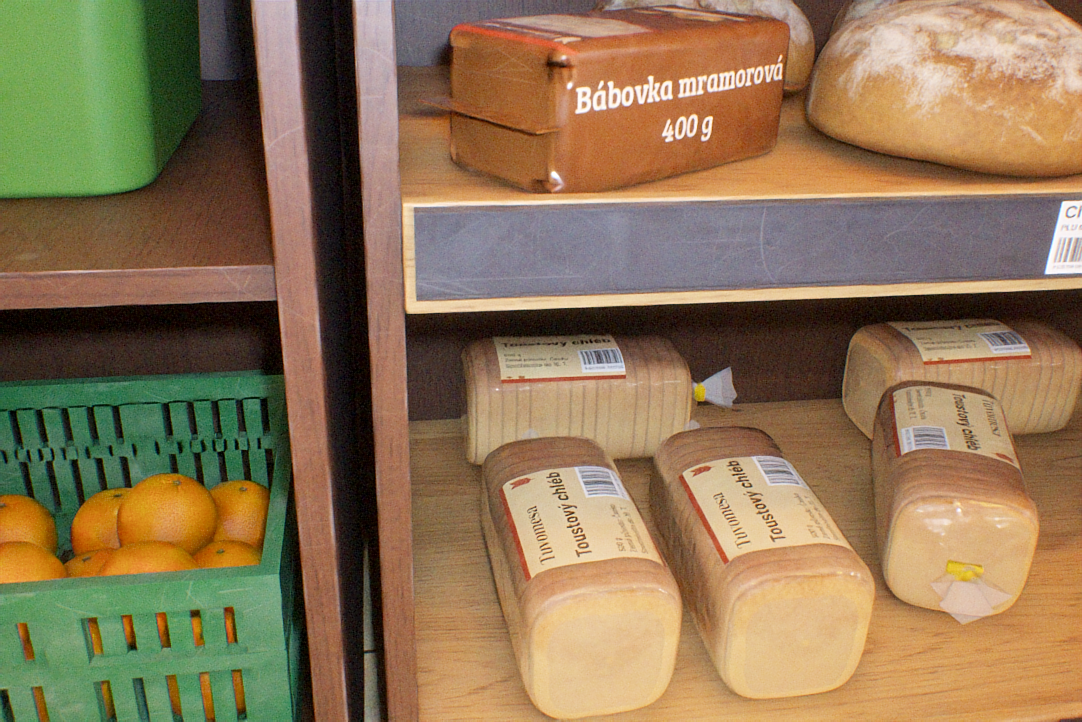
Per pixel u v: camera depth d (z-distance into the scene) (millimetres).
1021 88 571
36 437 884
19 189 563
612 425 972
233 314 997
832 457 1027
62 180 565
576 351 982
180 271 479
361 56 451
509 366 954
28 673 644
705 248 494
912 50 591
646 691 697
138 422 893
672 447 837
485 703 711
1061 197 512
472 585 829
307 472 511
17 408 870
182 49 678
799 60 786
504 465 802
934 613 811
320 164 556
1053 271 530
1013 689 736
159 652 662
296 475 511
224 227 533
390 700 607
